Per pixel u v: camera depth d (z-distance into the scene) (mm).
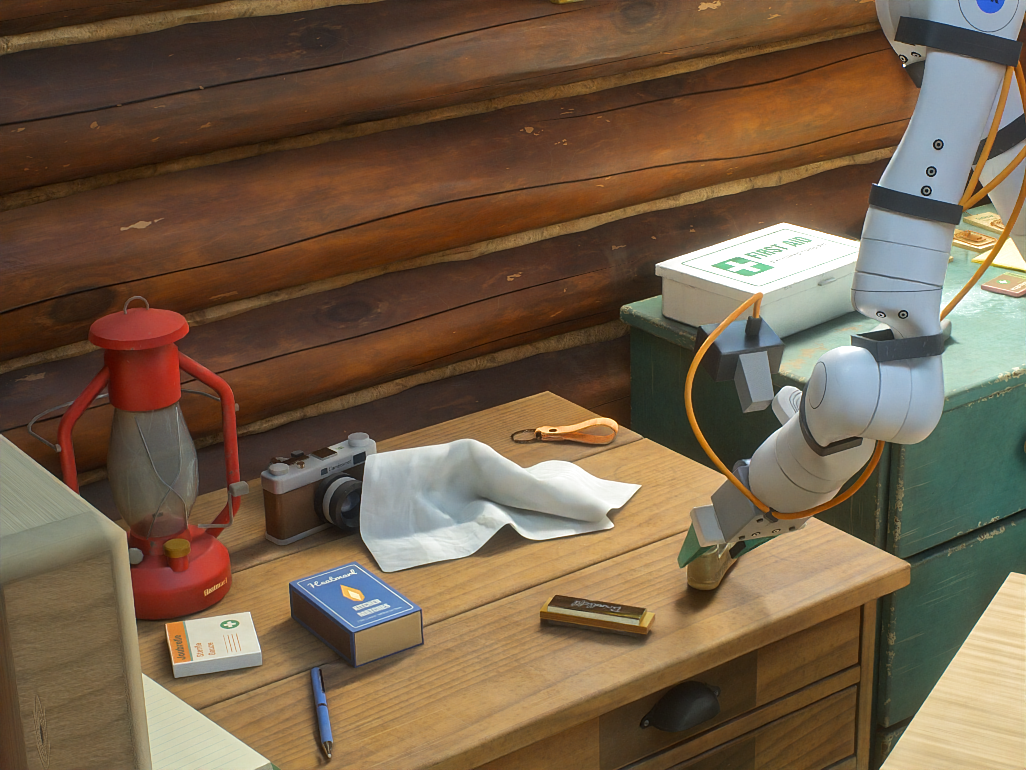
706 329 1718
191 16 1964
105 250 1938
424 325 2203
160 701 1639
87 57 1893
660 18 2277
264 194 2039
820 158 2545
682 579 1849
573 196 2282
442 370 2291
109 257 1941
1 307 1887
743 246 2299
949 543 2128
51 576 271
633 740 1742
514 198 2222
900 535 2055
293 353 2112
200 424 2075
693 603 1804
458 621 1783
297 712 1642
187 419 2055
